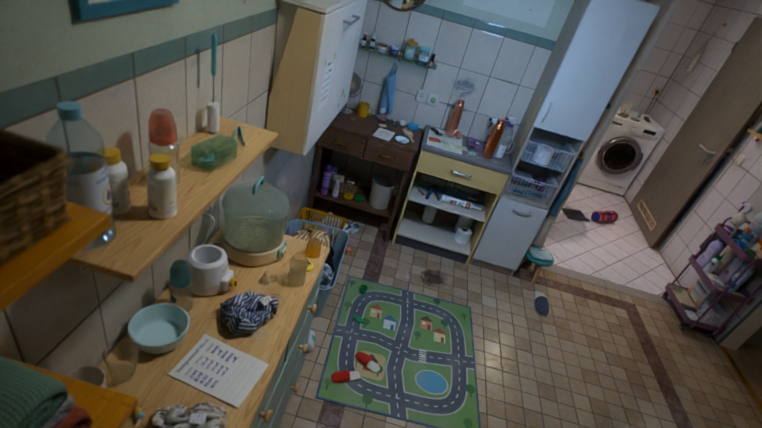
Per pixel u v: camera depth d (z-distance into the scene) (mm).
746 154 3405
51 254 463
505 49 2725
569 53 2365
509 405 2301
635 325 3112
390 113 3020
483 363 2496
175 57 1050
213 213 1554
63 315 923
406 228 3239
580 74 2412
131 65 905
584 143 2629
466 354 2515
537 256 3123
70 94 771
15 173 492
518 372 2503
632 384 2632
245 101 1545
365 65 2926
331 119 2203
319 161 2958
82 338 1011
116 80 874
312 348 2254
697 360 2955
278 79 1698
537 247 3269
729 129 3558
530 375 2504
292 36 1601
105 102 862
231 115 1466
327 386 2139
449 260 3234
